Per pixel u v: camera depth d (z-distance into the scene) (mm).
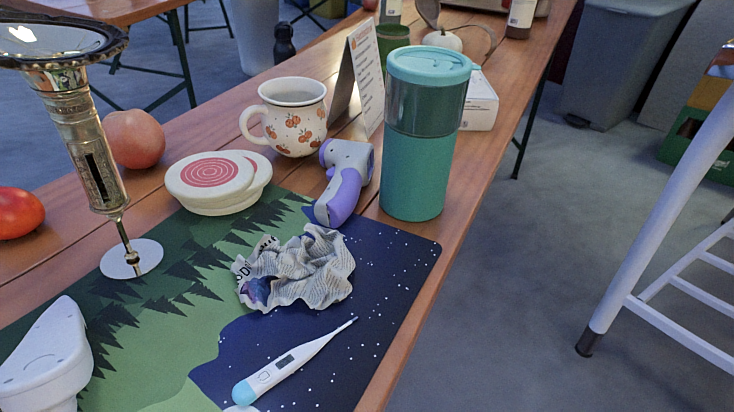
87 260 461
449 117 454
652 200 1977
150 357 374
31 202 473
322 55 976
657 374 1283
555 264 1623
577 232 1774
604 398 1215
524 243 1706
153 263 457
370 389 363
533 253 1663
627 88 2333
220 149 646
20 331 390
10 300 418
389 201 531
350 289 440
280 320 411
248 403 342
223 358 377
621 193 2009
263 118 591
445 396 1197
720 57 786
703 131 877
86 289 428
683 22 2399
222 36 3449
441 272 472
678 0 2206
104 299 420
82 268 452
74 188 556
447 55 476
